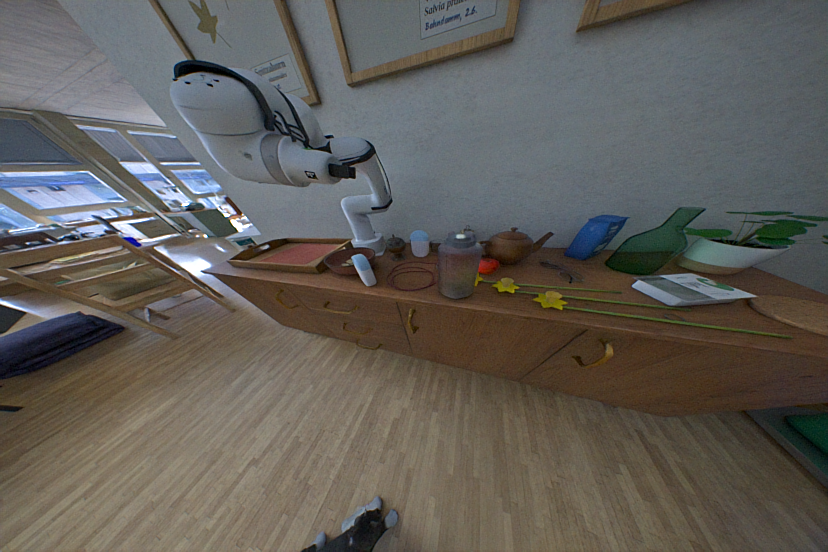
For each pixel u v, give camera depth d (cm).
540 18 33.3
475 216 64.8
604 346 37.0
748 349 28.5
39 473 71.4
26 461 75.1
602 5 30.4
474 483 59.8
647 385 46.5
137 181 422.4
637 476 58.3
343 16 38.8
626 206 50.6
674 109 36.7
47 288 88.8
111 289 109.9
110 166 391.9
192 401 91.0
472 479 60.6
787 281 39.9
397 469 64.1
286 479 64.3
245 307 158.6
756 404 39.9
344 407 82.9
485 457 64.9
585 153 45.0
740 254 39.1
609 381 50.4
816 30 27.8
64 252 87.6
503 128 45.7
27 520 60.9
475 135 48.2
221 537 54.7
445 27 36.3
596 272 49.1
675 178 43.9
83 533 57.5
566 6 31.8
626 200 49.6
